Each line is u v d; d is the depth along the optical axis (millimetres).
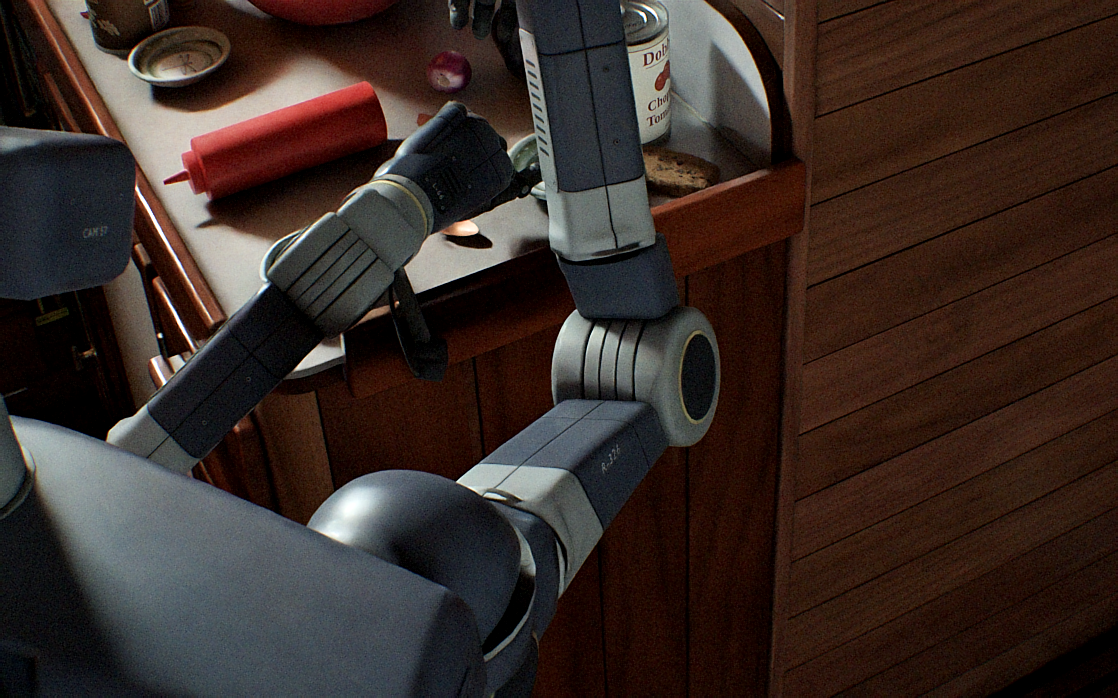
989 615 2024
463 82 1558
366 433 1384
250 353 1224
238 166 1443
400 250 1258
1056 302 1725
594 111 1074
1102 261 1724
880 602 1887
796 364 1573
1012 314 1700
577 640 1670
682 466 1593
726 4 1431
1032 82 1517
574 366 1148
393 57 1628
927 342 1658
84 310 2257
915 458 1760
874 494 1761
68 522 840
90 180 767
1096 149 1616
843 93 1414
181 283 1346
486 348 1357
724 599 1746
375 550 850
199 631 785
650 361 1124
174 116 1576
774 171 1403
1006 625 2059
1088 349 1802
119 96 1608
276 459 1384
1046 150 1580
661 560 1659
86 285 790
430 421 1410
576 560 1025
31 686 773
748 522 1690
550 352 1429
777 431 1629
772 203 1415
